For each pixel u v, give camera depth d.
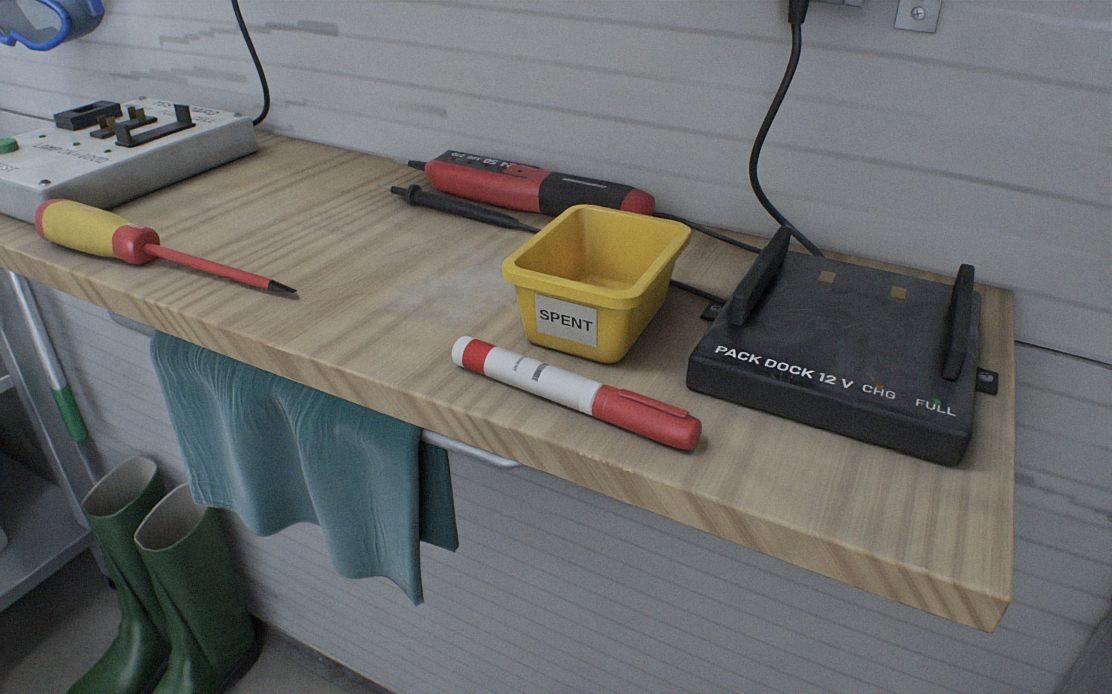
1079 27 0.396
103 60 0.786
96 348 1.110
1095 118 0.413
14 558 1.229
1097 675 0.522
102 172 0.538
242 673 1.245
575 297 0.366
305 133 0.700
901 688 0.695
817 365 0.359
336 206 0.568
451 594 0.978
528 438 0.347
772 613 0.725
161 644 1.229
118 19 0.744
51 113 0.878
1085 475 0.516
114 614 1.342
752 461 0.332
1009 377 0.394
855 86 0.467
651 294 0.403
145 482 1.195
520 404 0.363
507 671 1.008
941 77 0.442
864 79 0.463
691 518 0.323
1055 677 0.609
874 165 0.485
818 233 0.523
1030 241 0.462
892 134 0.471
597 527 0.782
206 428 0.554
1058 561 0.557
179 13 0.700
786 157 0.508
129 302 0.452
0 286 1.048
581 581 0.838
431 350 0.402
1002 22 0.413
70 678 1.225
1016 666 0.622
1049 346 0.487
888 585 0.292
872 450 0.341
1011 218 0.461
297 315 0.430
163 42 0.729
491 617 0.960
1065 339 0.480
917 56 0.443
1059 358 0.487
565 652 0.921
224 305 0.437
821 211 0.515
